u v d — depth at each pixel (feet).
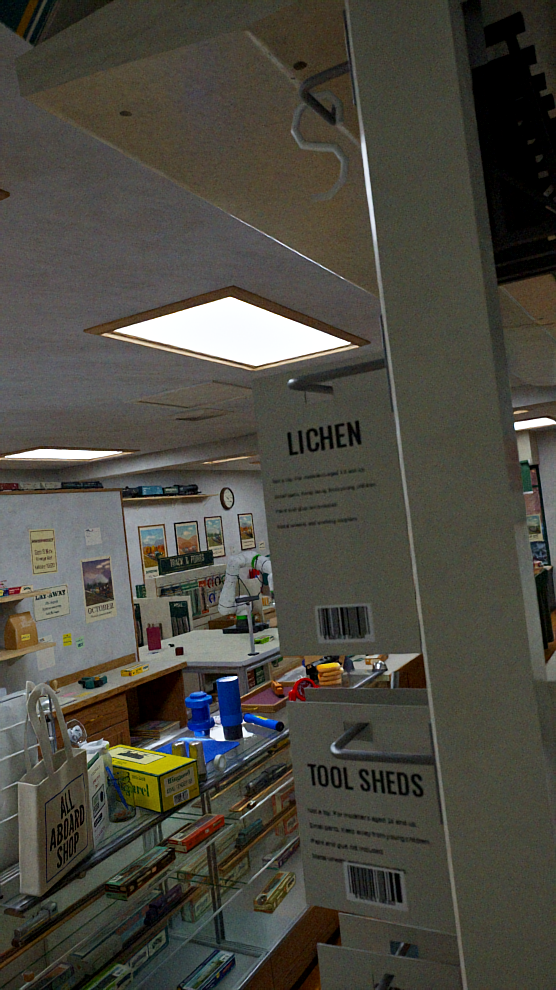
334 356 13.452
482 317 0.907
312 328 10.918
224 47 1.185
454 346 0.925
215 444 24.661
